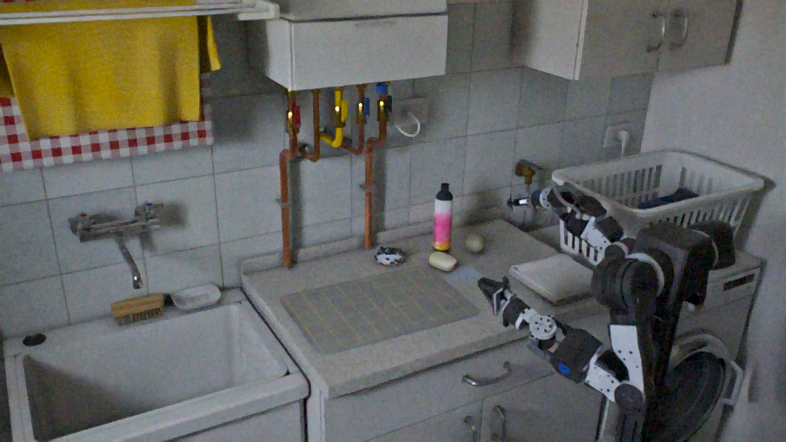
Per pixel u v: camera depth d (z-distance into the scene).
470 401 1.809
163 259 1.864
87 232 1.665
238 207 1.916
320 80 1.570
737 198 2.124
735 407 2.482
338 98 1.812
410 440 1.750
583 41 1.907
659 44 2.000
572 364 1.446
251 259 1.975
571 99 2.374
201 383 1.936
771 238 2.247
